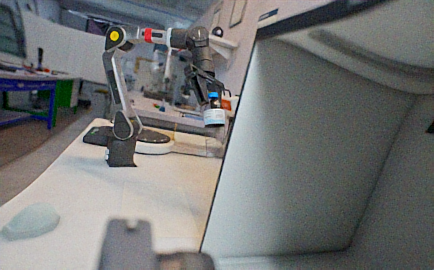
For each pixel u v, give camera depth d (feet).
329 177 1.460
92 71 15.086
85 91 17.990
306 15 0.733
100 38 14.663
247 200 1.311
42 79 8.408
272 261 1.438
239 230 1.353
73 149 2.513
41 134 9.573
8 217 1.291
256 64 1.103
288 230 1.478
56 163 2.063
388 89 1.418
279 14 3.636
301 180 1.392
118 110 2.319
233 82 5.020
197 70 1.901
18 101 14.646
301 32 0.909
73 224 1.336
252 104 1.155
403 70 0.985
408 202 1.425
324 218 1.558
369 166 1.562
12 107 10.445
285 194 1.384
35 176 6.175
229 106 3.170
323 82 1.248
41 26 13.571
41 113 10.778
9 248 1.114
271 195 1.353
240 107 1.140
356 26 0.713
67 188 1.707
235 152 1.202
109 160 2.337
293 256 1.541
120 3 25.121
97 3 26.992
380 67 0.995
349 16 0.585
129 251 0.467
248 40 4.629
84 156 2.405
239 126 1.167
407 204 1.428
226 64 5.622
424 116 1.459
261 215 1.373
